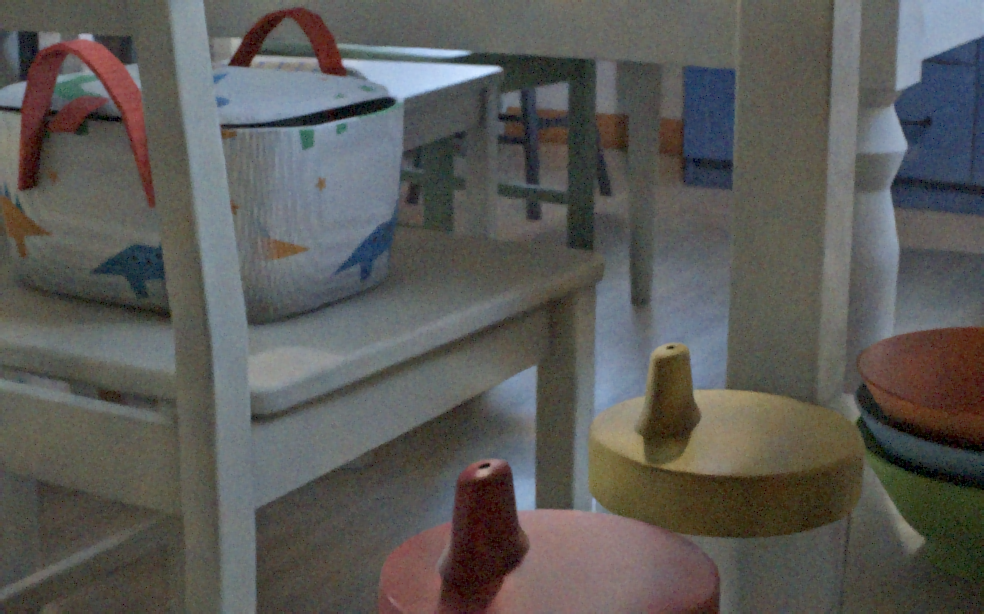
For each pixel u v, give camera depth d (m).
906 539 0.648
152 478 1.012
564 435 1.330
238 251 1.110
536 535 0.412
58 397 1.047
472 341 1.214
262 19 1.294
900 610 0.587
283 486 1.040
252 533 1.010
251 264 1.113
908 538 0.648
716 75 3.843
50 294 1.206
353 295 1.202
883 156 1.150
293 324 1.130
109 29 0.923
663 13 1.214
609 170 4.147
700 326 2.815
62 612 1.762
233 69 1.228
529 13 1.263
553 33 1.258
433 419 2.365
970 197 3.654
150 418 1.009
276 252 1.114
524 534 0.405
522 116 3.591
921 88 3.620
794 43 0.756
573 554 0.401
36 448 1.058
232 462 0.985
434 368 1.175
